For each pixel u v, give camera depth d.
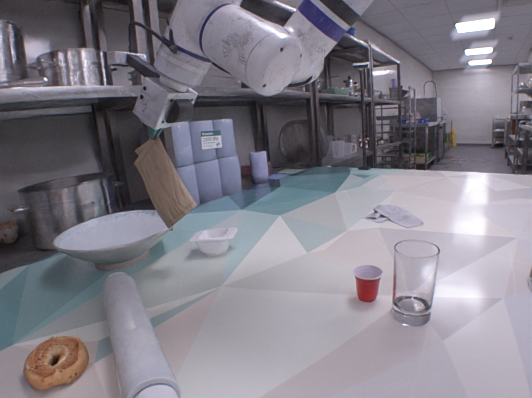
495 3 3.157
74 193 0.947
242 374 0.360
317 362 0.369
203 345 0.418
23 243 1.052
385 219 0.859
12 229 1.049
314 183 1.466
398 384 0.317
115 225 0.846
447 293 0.479
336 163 2.379
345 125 3.750
